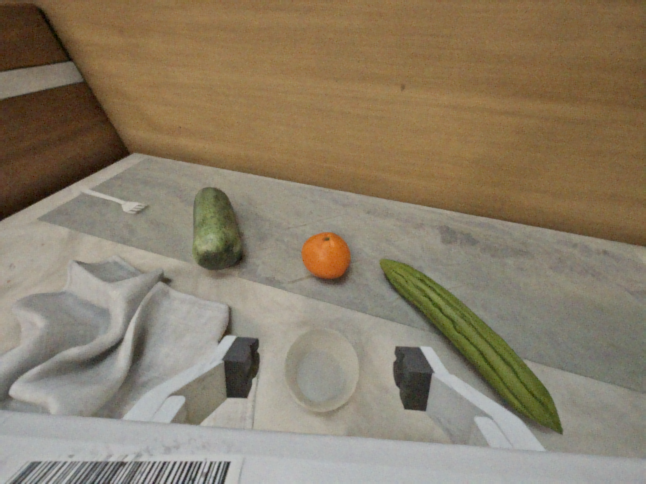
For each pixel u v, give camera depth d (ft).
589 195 1.001
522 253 1.021
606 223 1.059
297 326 0.776
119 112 1.458
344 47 0.901
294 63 0.988
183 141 1.466
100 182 1.376
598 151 0.890
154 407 0.216
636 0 0.640
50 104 1.244
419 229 1.122
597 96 0.789
